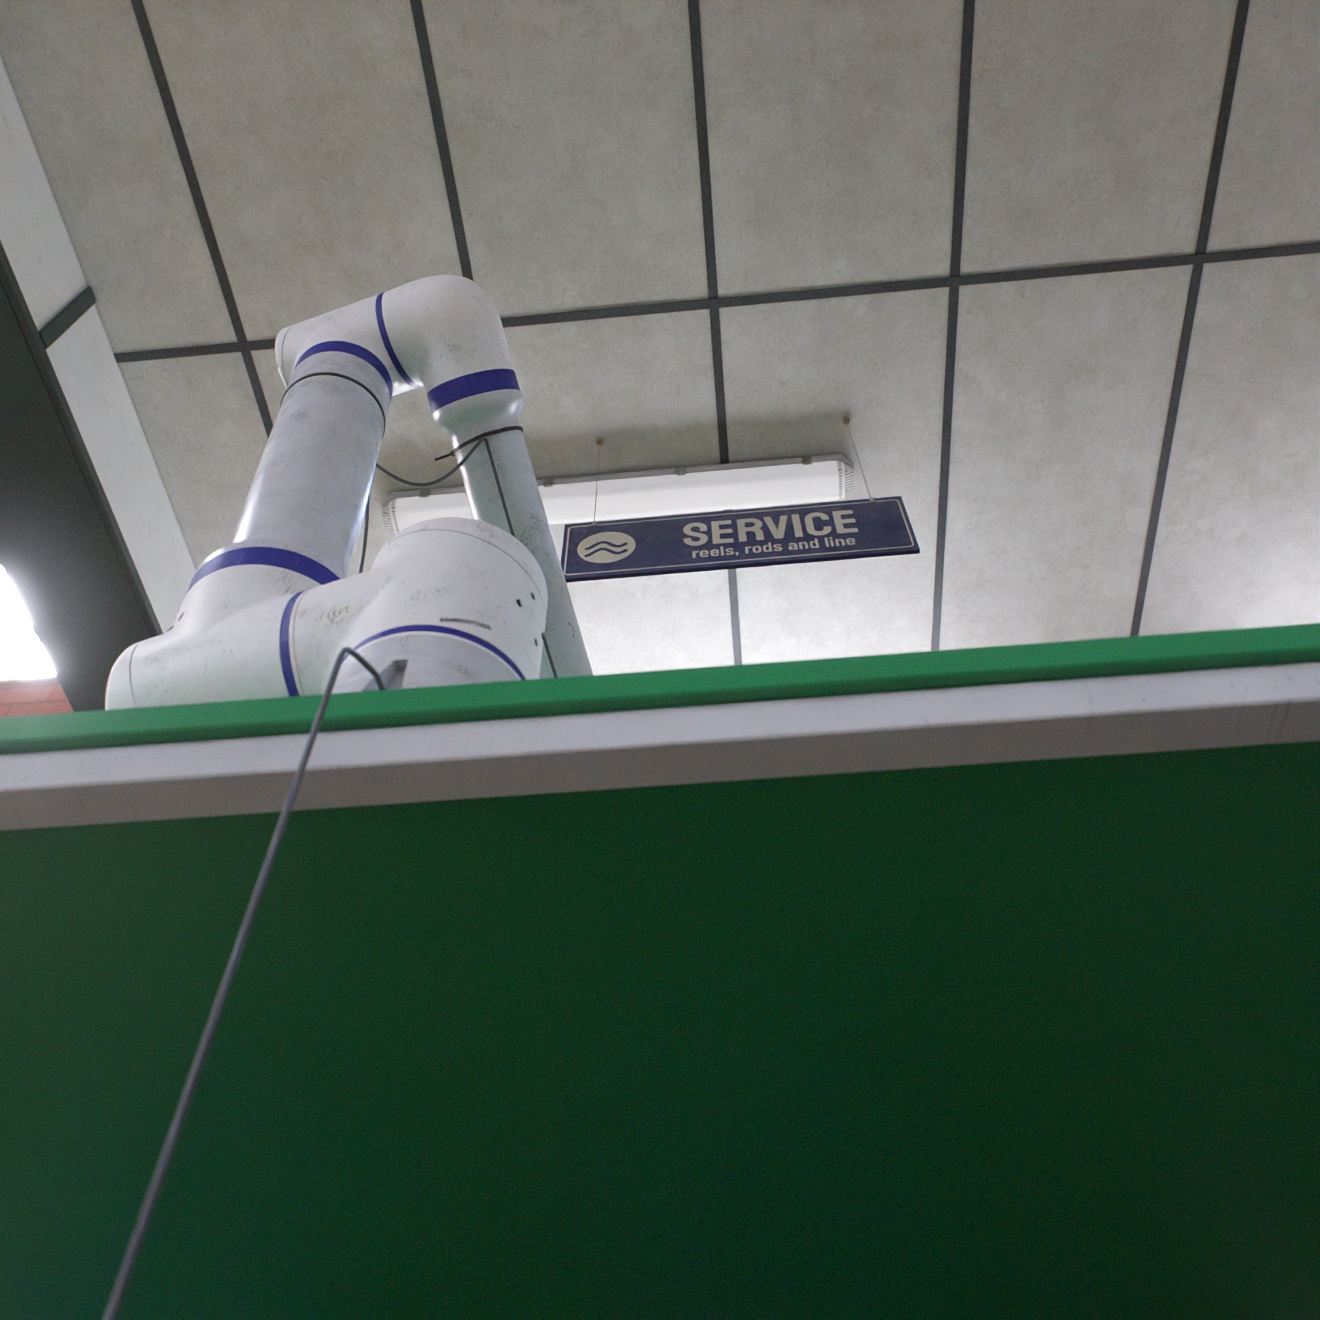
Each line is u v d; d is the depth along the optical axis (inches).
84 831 31.67
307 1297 46.58
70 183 110.03
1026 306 118.07
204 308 117.10
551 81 105.49
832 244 114.23
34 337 105.03
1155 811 31.75
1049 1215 43.72
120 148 108.30
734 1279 46.19
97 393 115.77
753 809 31.52
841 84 105.94
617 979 35.53
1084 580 137.19
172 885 32.92
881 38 103.81
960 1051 37.83
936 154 109.53
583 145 108.67
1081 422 125.52
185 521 131.09
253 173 109.72
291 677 36.98
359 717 29.51
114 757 29.55
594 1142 40.56
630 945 34.64
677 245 114.09
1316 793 31.45
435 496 127.06
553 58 104.40
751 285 116.47
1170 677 28.79
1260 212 112.99
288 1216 43.08
